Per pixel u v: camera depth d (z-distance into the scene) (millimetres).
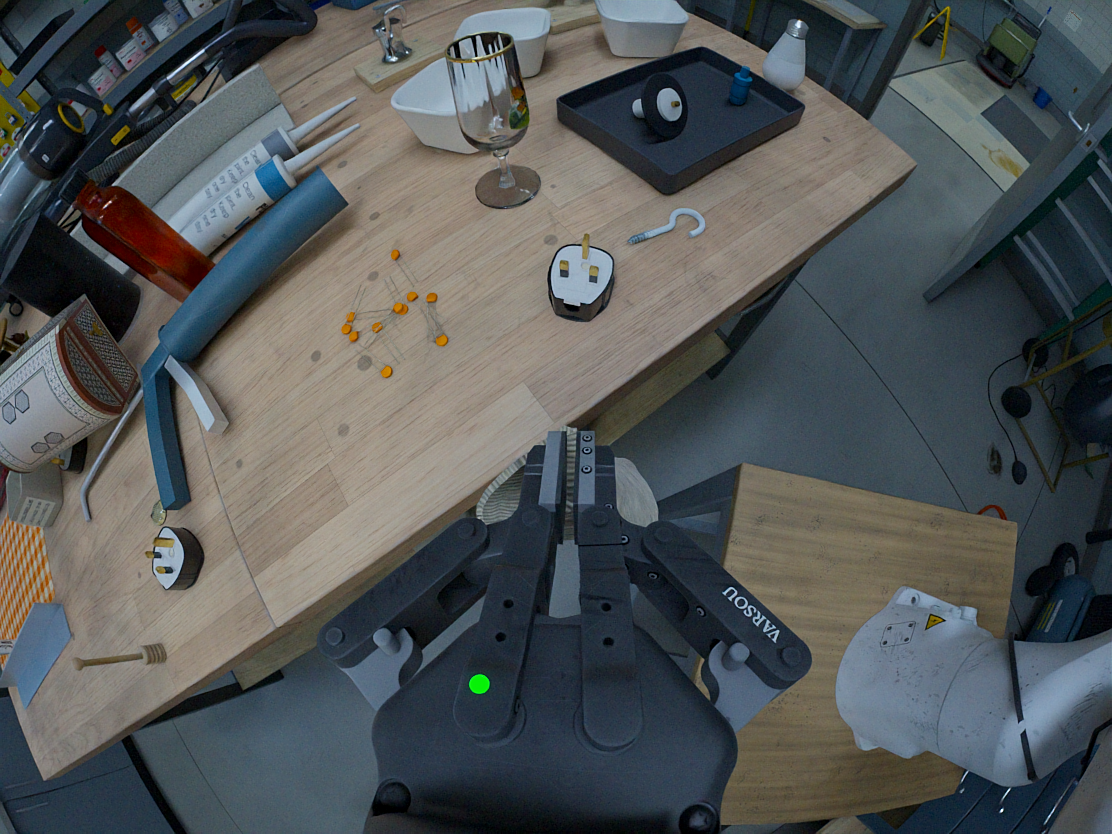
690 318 319
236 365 337
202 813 825
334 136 386
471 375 316
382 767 66
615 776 64
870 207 384
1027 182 752
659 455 1187
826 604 337
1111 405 621
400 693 81
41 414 217
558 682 83
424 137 381
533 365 315
